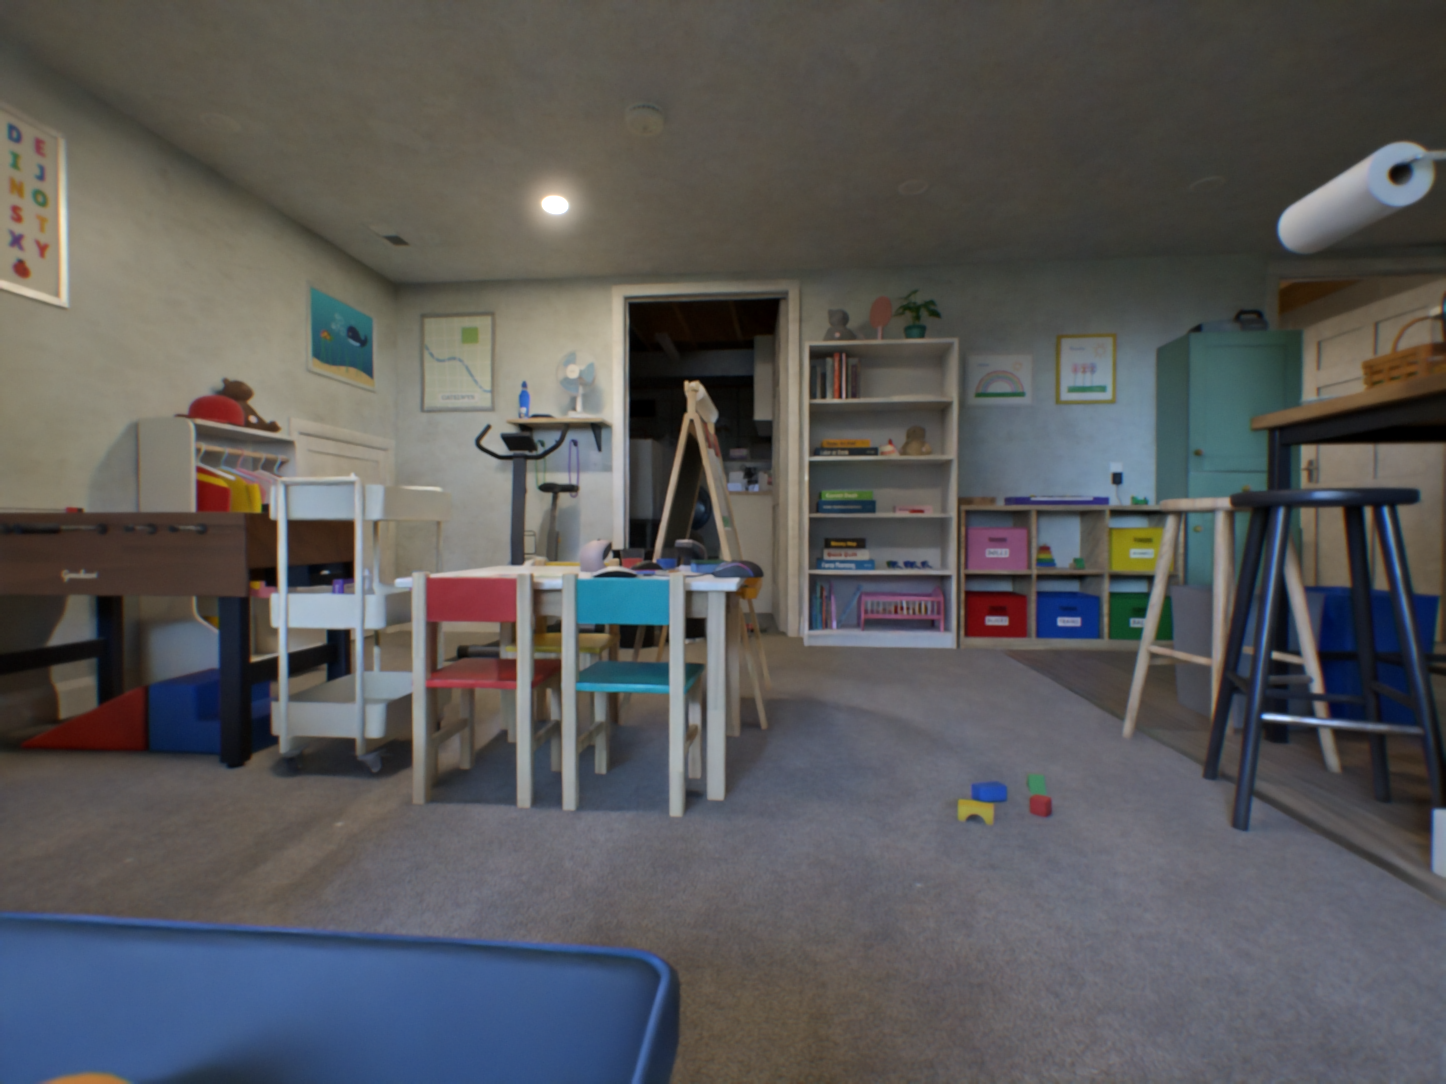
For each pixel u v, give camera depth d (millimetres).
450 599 1578
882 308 3757
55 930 371
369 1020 286
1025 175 2968
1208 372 3528
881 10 2026
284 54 2218
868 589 3998
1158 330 3857
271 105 2484
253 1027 284
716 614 1603
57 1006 301
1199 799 1621
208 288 2900
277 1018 289
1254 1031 873
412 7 2017
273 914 1135
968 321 3956
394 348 4266
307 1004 298
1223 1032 871
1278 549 1472
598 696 1781
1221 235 3576
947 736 2109
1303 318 5078
